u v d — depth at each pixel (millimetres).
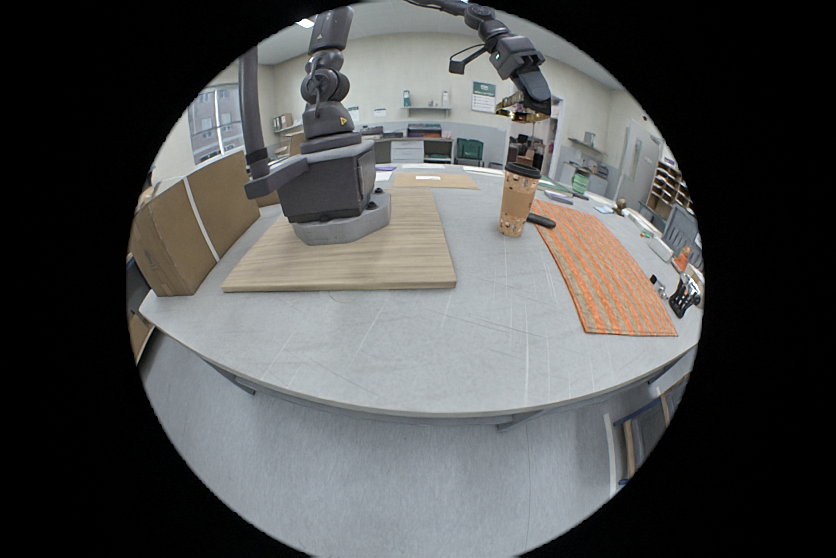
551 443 656
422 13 987
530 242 425
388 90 2527
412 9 879
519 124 5034
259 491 430
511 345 242
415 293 311
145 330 660
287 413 787
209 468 389
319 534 342
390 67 2187
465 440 737
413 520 460
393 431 777
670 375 637
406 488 580
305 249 377
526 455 641
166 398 558
